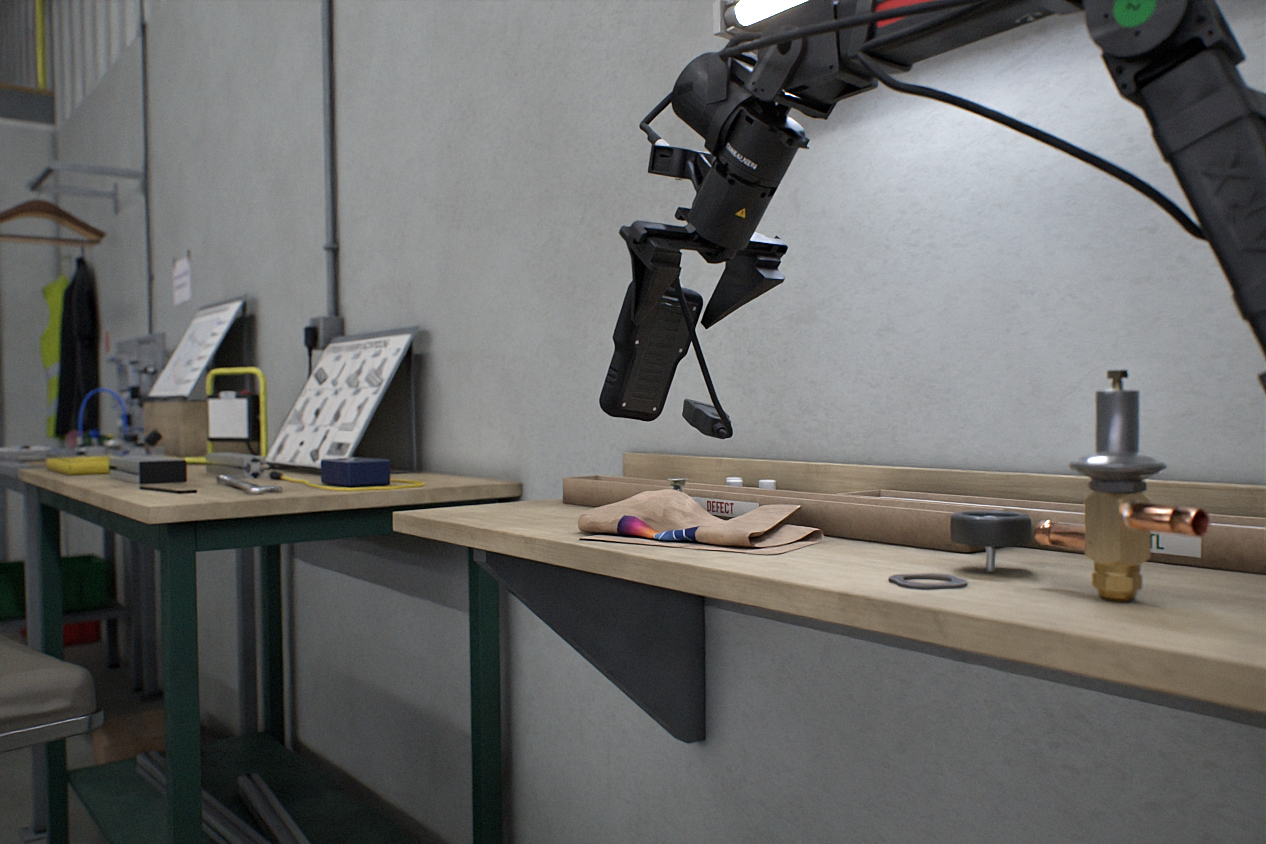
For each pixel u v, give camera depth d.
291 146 2.622
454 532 1.193
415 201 2.089
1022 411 1.045
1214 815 0.910
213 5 3.096
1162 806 0.945
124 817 2.129
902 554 0.908
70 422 4.525
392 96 2.159
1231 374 0.889
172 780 1.486
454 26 1.943
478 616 1.789
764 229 1.322
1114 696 0.978
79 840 2.501
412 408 2.066
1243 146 0.590
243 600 2.821
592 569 0.980
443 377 2.015
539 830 1.784
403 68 2.115
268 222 2.770
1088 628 0.611
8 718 1.414
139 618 3.799
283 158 2.669
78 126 4.714
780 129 0.817
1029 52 1.029
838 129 1.223
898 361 1.164
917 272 1.140
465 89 1.917
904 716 1.170
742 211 0.849
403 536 2.174
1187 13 0.600
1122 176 0.659
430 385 2.059
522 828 1.828
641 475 1.512
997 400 1.067
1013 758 1.063
